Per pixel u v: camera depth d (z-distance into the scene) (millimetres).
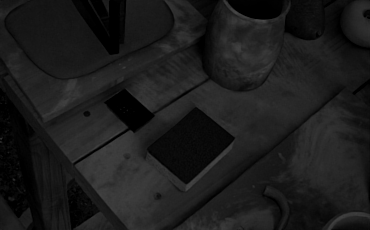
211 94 705
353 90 739
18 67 676
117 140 652
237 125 685
